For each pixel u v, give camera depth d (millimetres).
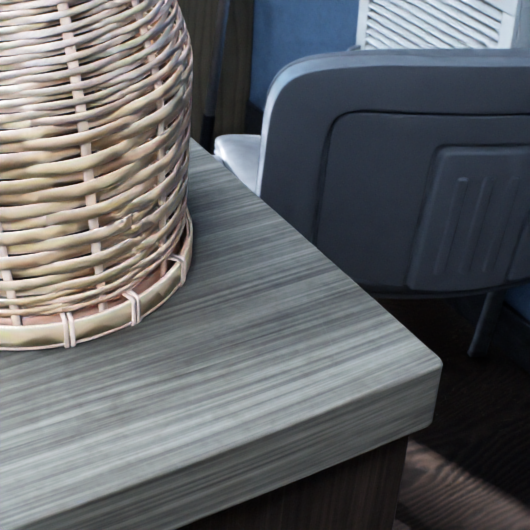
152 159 524
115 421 501
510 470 1779
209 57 2491
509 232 1269
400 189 1211
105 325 546
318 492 569
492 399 1919
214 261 605
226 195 661
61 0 461
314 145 1171
